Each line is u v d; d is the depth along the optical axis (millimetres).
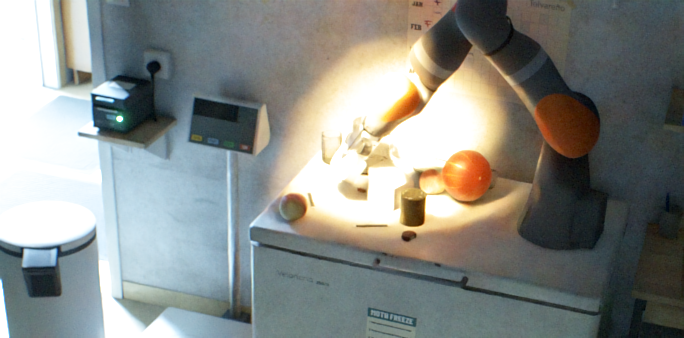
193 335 4005
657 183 3703
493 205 3551
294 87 3797
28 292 3543
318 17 3662
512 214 3513
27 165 5185
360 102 3775
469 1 3022
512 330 3259
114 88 3777
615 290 3792
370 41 3666
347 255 3244
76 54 5929
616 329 3995
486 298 3225
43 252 3498
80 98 5879
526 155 3748
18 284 3572
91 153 5351
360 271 3266
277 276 3331
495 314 3244
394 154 3842
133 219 4181
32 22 5777
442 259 3226
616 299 3938
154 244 4215
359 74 3728
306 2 3646
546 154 3338
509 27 3068
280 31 3711
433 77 3179
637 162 3682
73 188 5043
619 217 3581
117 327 4187
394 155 3844
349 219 3364
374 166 3439
